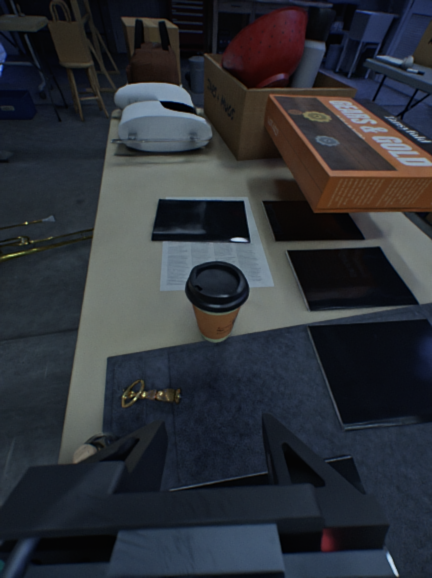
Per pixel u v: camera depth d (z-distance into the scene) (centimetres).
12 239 139.4
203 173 66.2
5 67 384.9
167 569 5.2
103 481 6.8
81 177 198.1
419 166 36.6
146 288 41.0
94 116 280.5
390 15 413.0
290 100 53.7
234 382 31.9
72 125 261.2
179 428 28.3
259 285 42.8
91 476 6.9
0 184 185.3
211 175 65.7
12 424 90.2
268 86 68.0
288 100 53.6
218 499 6.1
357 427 29.1
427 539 23.7
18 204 171.4
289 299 41.3
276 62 61.8
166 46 101.5
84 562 6.5
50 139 237.4
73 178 196.5
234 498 6.1
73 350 108.8
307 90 61.9
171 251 46.8
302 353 35.0
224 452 27.1
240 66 63.8
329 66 515.0
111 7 452.3
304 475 9.5
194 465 26.3
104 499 6.3
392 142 41.9
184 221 51.8
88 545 6.2
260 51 59.8
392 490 25.9
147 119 65.0
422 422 29.8
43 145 228.8
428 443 28.9
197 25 460.8
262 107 62.2
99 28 469.0
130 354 33.4
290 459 10.1
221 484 24.9
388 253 50.2
